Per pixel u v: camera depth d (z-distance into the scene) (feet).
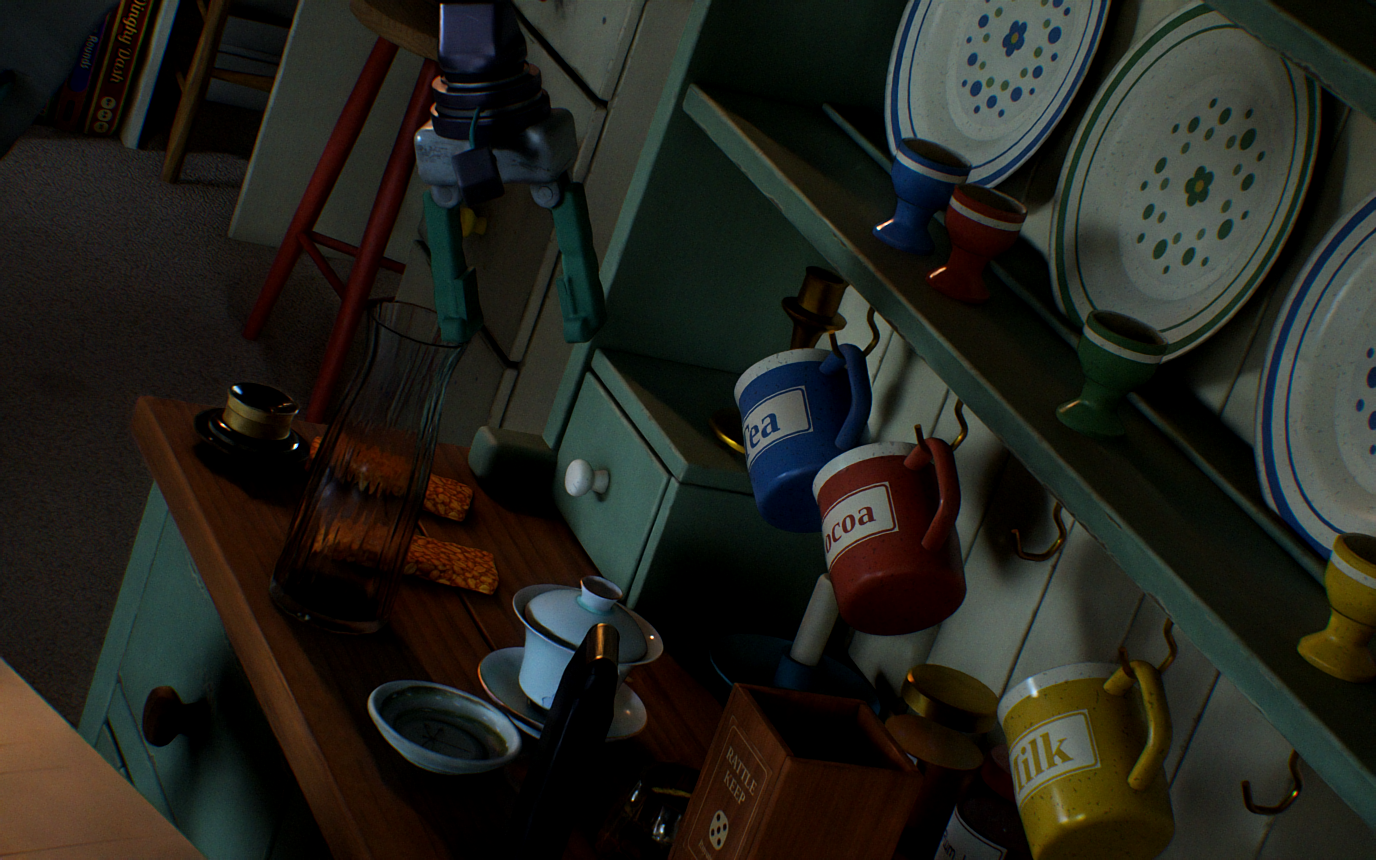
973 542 7.419
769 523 7.050
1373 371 6.158
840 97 7.912
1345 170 6.425
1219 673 6.548
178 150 18.255
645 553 7.576
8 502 13.977
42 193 17.518
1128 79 6.988
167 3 18.353
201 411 7.868
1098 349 6.255
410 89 17.815
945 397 7.616
